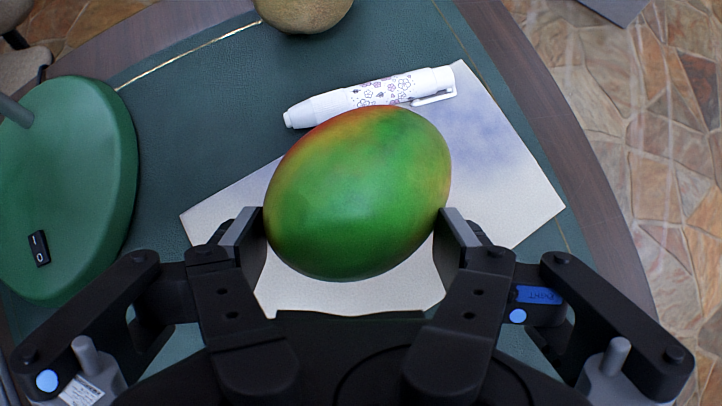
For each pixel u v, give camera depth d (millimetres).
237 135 210
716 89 1123
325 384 59
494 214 200
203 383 56
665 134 1061
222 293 76
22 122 183
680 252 963
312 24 199
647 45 1149
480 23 231
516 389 56
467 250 112
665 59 1142
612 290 81
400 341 71
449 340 58
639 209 997
